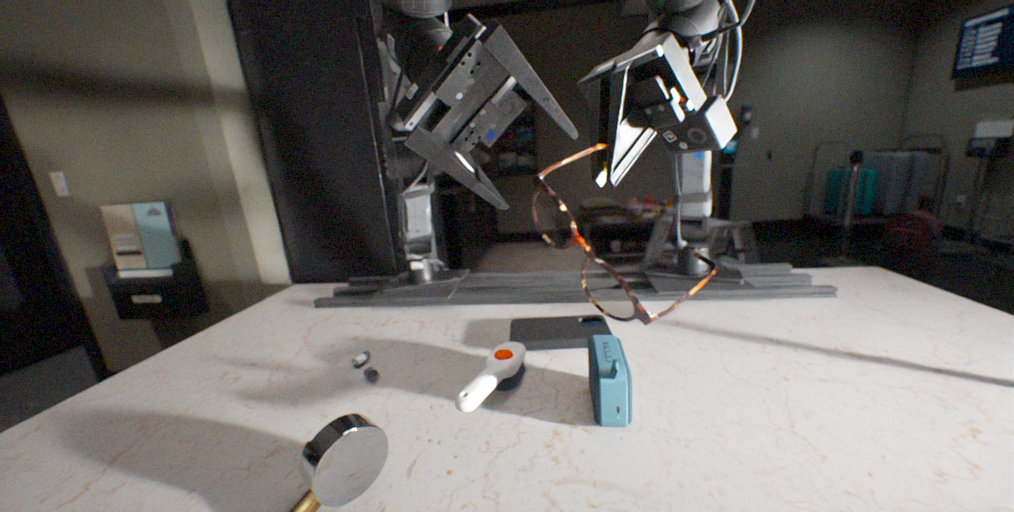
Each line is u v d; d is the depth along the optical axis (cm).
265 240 179.6
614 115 32.4
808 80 399.9
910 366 47.1
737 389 45.3
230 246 173.9
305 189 176.8
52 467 41.4
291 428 44.7
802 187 427.1
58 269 188.7
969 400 40.6
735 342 55.7
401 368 55.9
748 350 53.4
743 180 433.5
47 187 179.1
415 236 75.9
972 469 32.6
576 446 38.6
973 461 33.3
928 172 373.1
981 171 316.9
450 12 422.1
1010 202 306.0
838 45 388.6
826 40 388.8
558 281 82.4
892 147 405.4
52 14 156.7
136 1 150.5
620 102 31.7
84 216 180.5
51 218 183.4
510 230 485.7
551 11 415.6
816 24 386.5
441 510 32.7
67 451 43.8
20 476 40.5
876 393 42.8
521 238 484.7
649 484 33.6
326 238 181.9
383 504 33.7
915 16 374.0
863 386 44.1
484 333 64.9
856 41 385.7
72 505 36.2
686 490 32.7
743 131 420.6
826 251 353.6
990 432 36.3
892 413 39.6
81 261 187.7
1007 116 298.9
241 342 68.9
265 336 70.6
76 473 40.3
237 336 71.6
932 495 30.6
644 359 53.2
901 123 398.7
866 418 39.2
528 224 480.5
